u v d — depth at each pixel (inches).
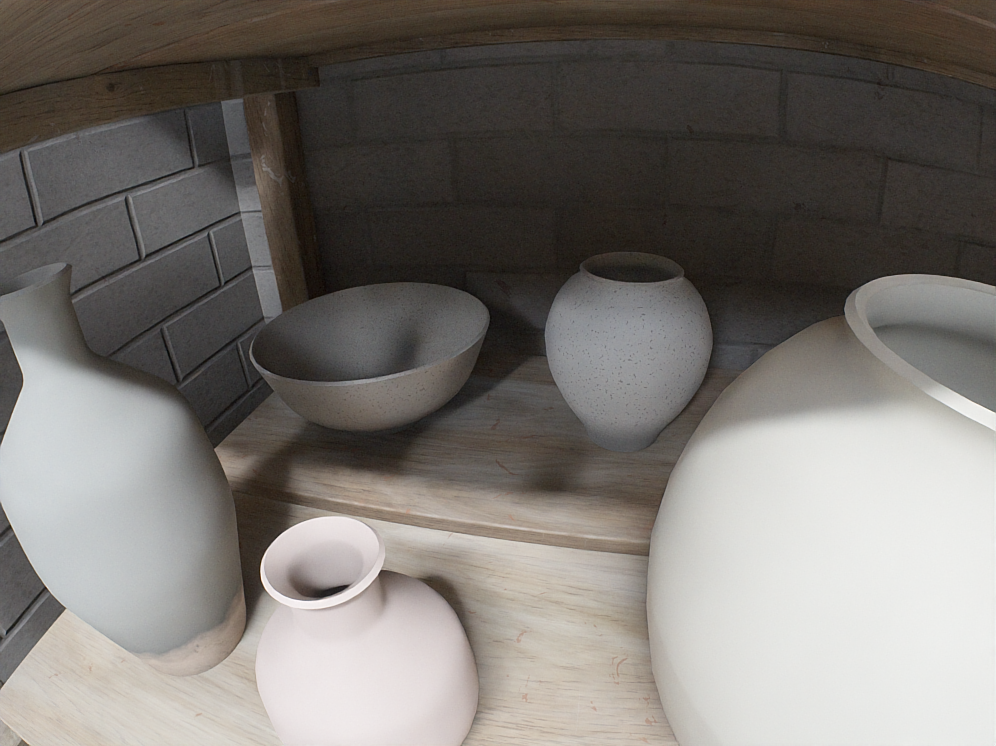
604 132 20.51
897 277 6.20
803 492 4.60
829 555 4.14
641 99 19.51
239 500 17.00
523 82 20.26
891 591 3.63
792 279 21.34
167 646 10.00
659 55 18.49
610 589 13.35
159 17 7.44
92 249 17.81
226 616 11.23
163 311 21.95
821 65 16.92
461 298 21.87
